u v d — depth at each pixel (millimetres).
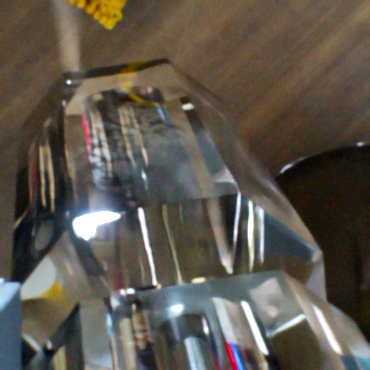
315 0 306
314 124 318
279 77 314
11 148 324
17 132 323
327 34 309
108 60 314
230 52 312
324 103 315
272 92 315
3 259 336
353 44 310
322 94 315
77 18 311
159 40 312
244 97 316
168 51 313
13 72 317
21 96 319
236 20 309
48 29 312
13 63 316
